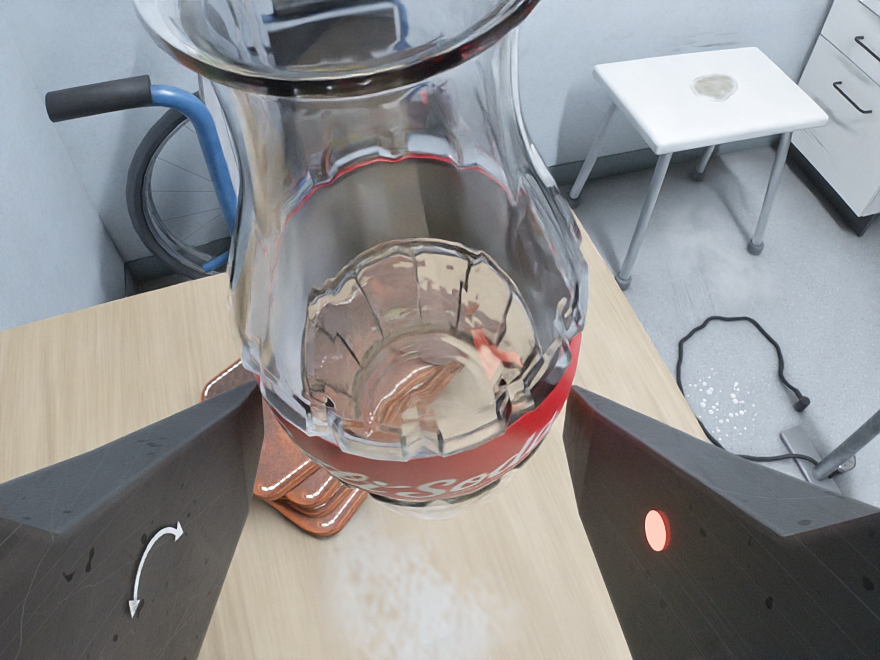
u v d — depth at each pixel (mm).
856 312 1588
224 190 704
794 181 1876
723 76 1405
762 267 1670
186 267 1450
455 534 365
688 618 69
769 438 1381
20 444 390
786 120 1319
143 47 1143
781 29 1585
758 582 58
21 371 422
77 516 54
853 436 1171
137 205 1262
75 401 409
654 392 419
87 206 1337
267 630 332
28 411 404
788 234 1744
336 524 359
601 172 1837
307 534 363
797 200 1827
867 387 1456
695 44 1553
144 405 409
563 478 385
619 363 432
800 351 1515
